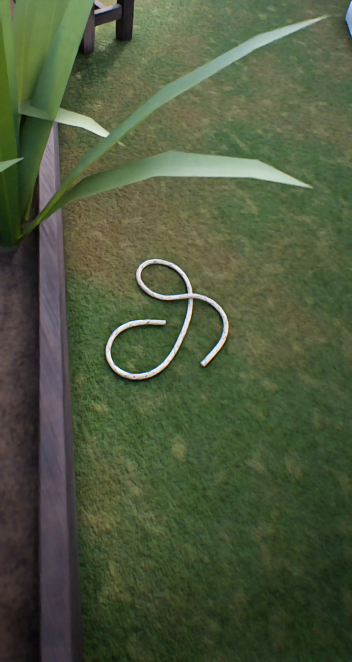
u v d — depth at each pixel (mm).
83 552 718
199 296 1006
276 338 961
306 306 1013
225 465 802
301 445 826
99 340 951
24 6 527
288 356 936
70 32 474
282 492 777
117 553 718
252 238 1135
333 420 855
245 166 370
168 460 806
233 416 857
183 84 367
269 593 690
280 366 922
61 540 350
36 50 507
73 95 1516
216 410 863
